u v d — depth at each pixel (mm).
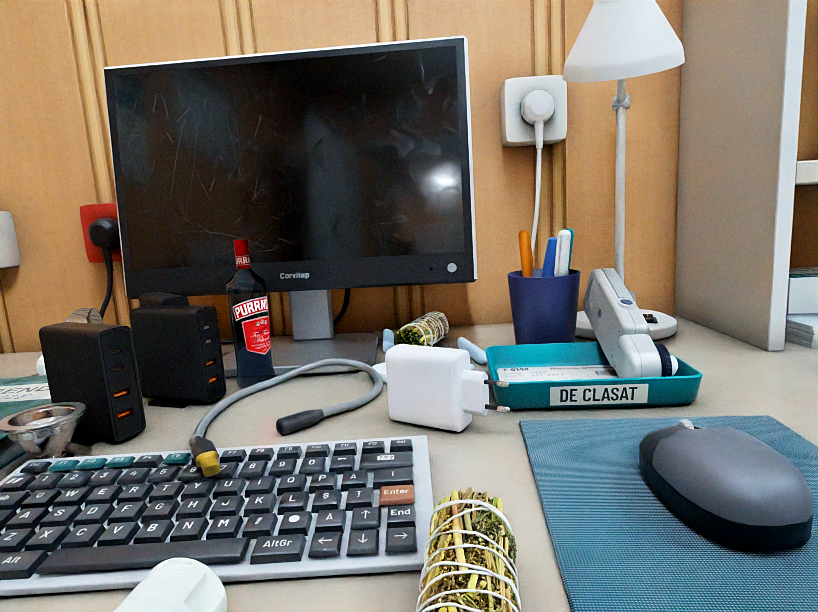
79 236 801
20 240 804
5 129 775
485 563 204
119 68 641
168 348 510
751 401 441
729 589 228
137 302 817
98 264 808
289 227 642
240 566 258
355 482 314
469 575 197
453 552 212
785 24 521
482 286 802
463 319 811
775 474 251
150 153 647
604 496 306
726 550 253
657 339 650
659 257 788
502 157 768
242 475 332
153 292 648
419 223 630
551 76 705
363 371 595
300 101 627
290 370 575
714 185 663
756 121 574
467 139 617
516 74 747
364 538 265
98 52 754
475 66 746
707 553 252
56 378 448
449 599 186
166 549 266
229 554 259
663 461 291
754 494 245
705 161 681
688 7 702
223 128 637
